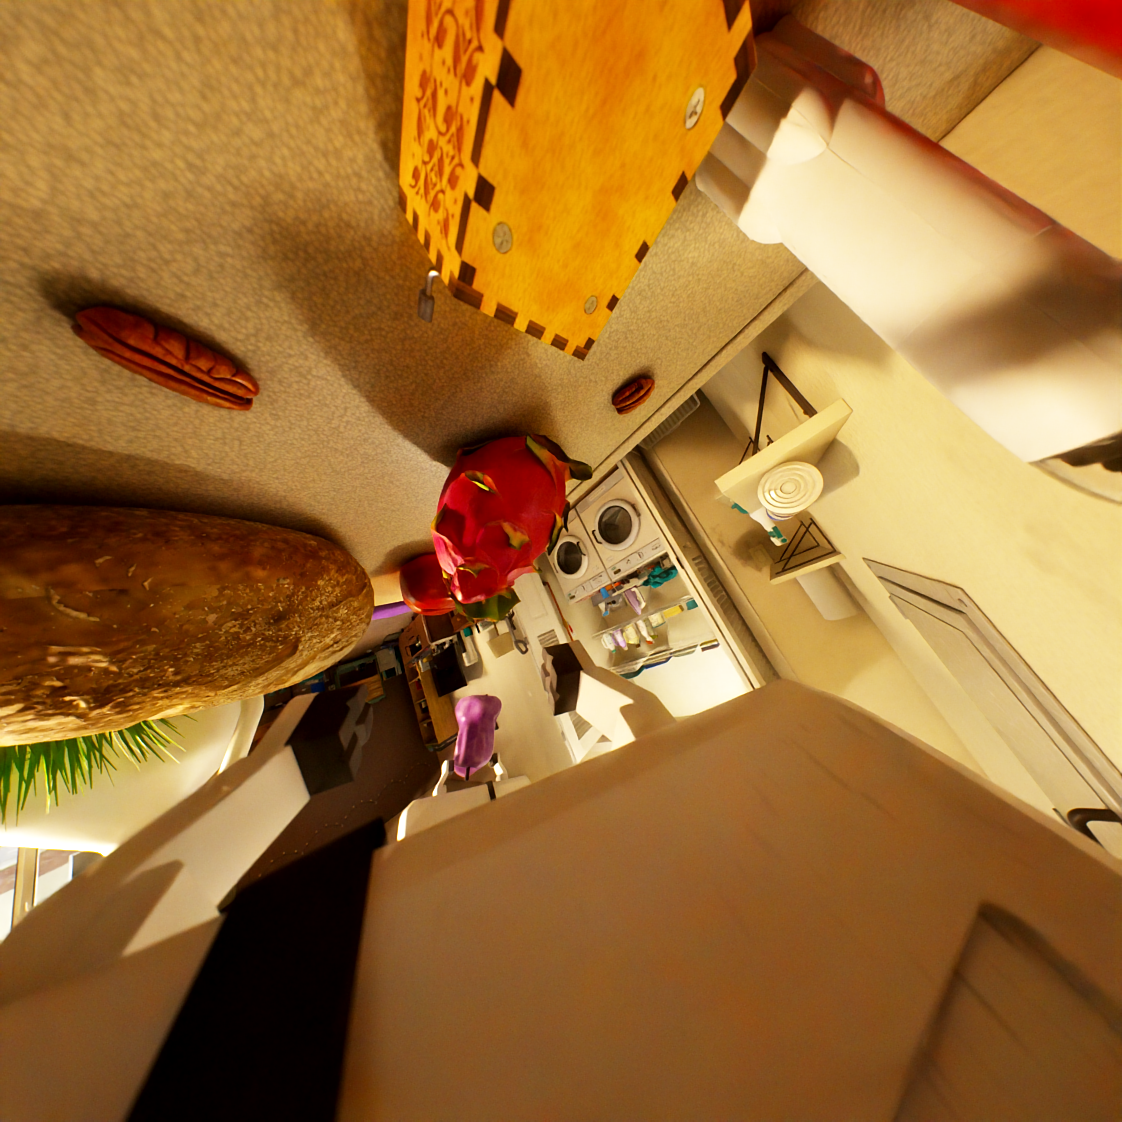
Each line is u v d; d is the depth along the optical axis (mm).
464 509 124
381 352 99
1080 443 51
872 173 61
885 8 78
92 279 63
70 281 62
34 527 84
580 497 2412
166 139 53
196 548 107
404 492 170
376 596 294
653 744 54
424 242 65
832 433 290
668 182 64
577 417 177
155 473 103
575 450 209
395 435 132
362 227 73
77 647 94
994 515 174
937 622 366
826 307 191
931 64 94
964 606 277
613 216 64
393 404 118
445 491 131
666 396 198
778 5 70
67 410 79
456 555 123
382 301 87
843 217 66
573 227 62
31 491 92
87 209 56
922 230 57
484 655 3177
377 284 83
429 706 3643
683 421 1536
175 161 55
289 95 54
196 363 76
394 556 235
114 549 93
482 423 148
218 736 310
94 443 88
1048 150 105
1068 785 315
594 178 57
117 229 59
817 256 74
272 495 132
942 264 57
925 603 366
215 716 313
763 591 1362
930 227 57
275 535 132
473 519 122
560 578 2698
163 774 276
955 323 57
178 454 101
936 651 466
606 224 65
